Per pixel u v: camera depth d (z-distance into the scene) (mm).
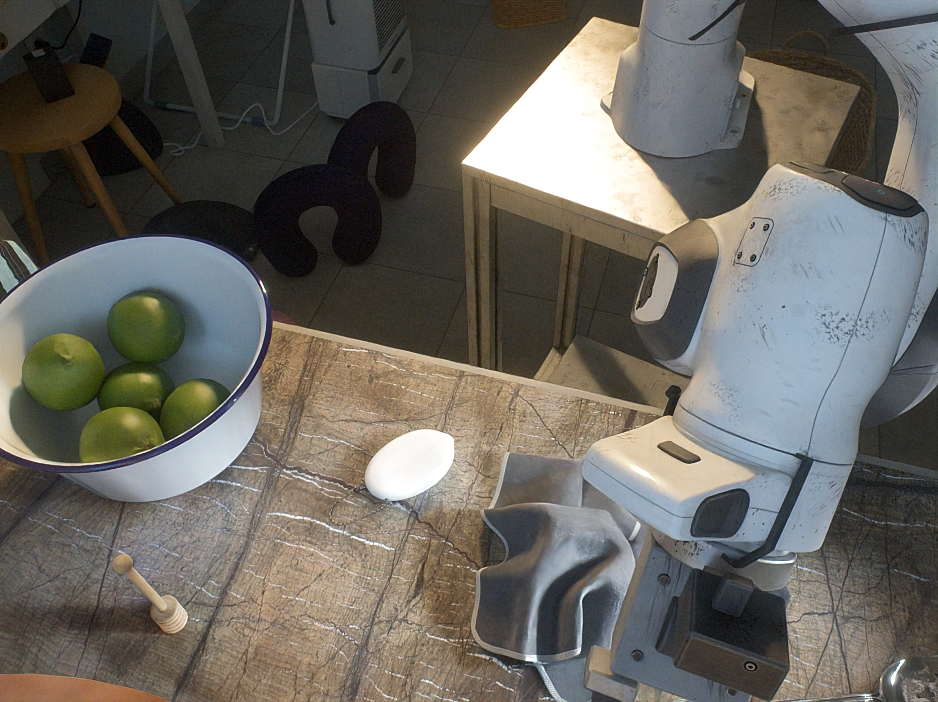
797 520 370
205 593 620
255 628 602
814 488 368
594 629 570
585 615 578
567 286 1593
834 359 353
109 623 608
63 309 699
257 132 2476
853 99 1042
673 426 402
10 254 847
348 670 582
